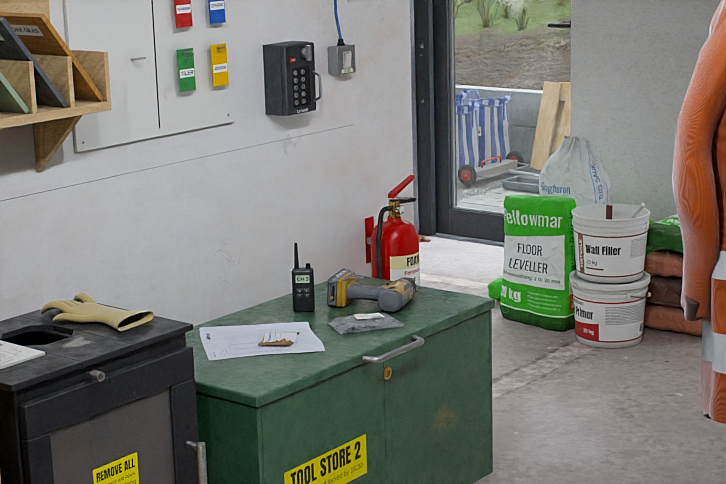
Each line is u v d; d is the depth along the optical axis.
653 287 5.503
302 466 3.330
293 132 4.045
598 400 4.807
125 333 3.037
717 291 2.470
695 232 2.445
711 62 2.400
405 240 4.249
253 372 3.328
